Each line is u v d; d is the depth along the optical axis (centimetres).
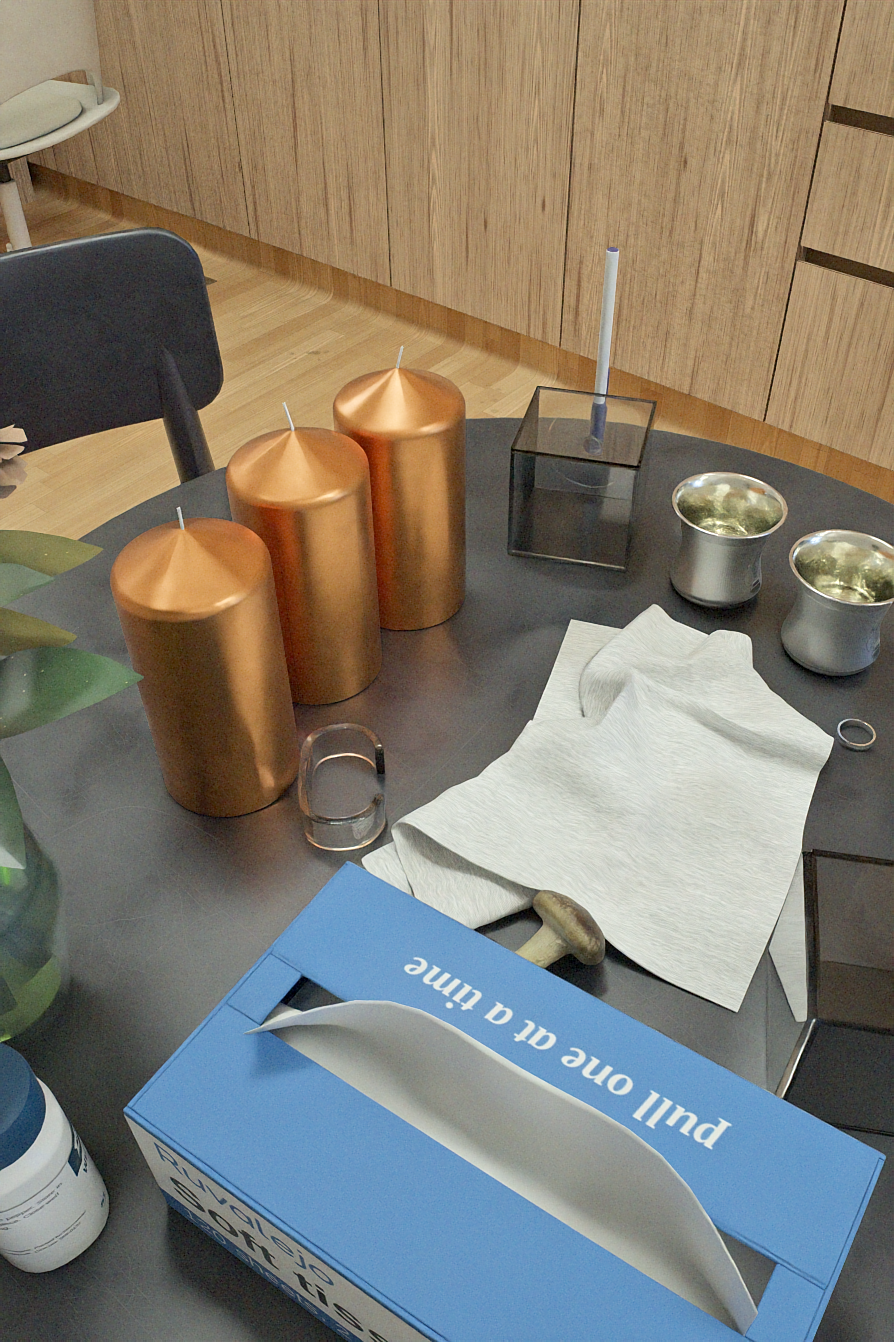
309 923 41.2
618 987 47.9
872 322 177.3
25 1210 35.9
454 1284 32.0
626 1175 34.3
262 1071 37.0
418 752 58.0
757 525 65.8
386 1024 37.6
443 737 58.7
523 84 194.6
